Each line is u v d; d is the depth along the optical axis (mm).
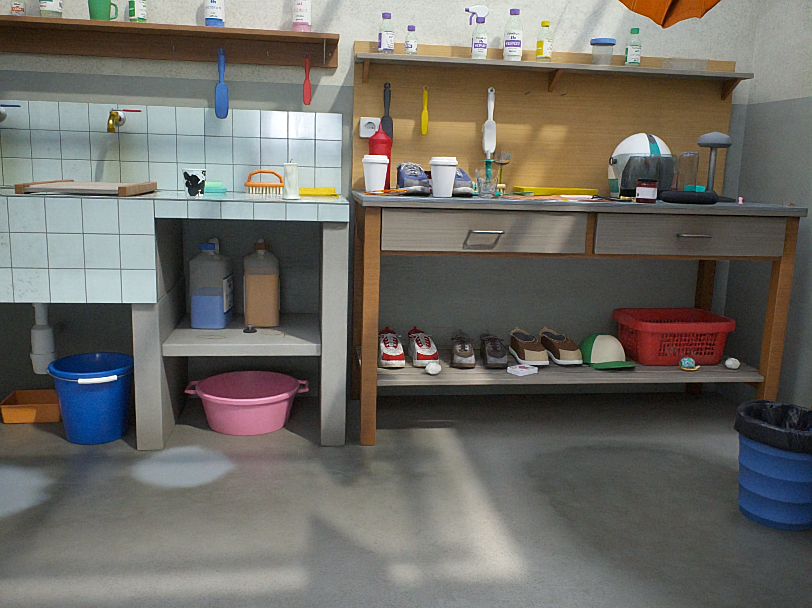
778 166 2758
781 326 2566
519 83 2795
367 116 2741
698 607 1590
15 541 1770
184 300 2752
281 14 2653
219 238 2769
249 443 2427
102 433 2373
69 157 2635
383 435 2537
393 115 2753
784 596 1642
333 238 2297
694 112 2909
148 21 2597
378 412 2770
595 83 2834
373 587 1626
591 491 2147
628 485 2196
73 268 2189
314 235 2815
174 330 2507
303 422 2638
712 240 2463
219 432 2516
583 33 2812
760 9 2872
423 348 2623
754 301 2900
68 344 2765
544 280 2975
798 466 1895
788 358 2694
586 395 3061
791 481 1908
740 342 2991
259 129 2706
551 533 1892
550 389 3067
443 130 2788
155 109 2645
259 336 2460
